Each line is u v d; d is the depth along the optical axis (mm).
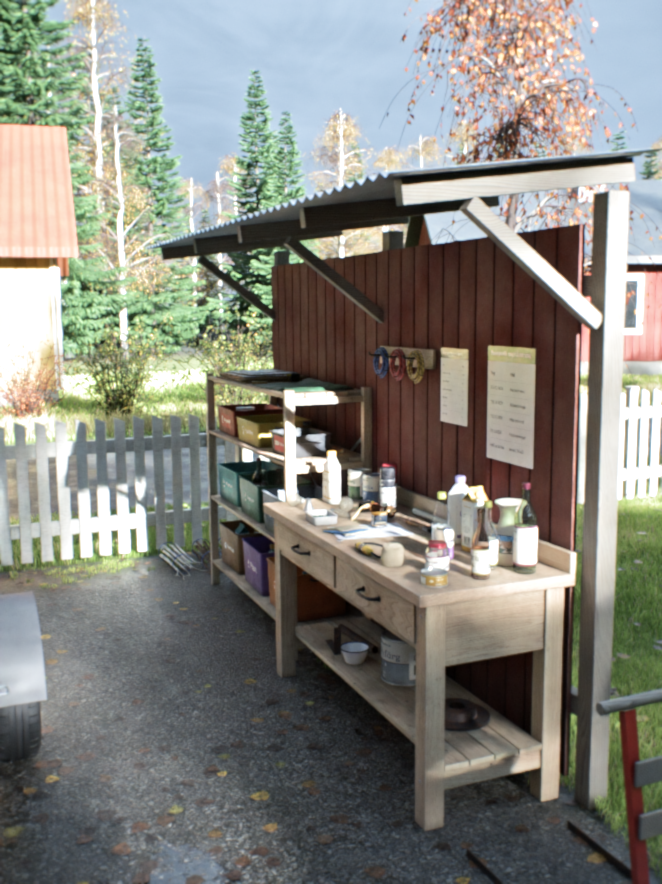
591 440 2962
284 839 2945
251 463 5623
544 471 3174
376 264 4292
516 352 3278
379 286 4270
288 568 4176
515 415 3308
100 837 2965
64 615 5131
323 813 3095
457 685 3615
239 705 3945
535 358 3175
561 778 3263
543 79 7325
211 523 5622
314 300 5021
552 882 2713
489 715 3321
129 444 6155
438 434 3844
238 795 3214
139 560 6248
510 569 3104
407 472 4128
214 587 5626
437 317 3790
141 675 4278
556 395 3084
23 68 28568
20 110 29061
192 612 5164
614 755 3452
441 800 2993
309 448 4464
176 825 3030
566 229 2980
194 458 6320
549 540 3181
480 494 3297
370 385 4429
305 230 4050
